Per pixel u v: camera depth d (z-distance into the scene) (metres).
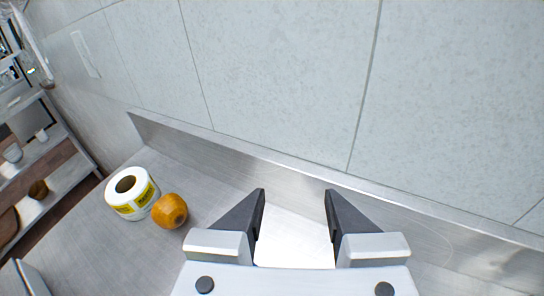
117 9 0.239
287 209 0.315
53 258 0.255
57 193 1.290
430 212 0.187
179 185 0.367
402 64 0.136
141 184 0.305
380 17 0.124
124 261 0.262
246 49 0.194
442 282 0.213
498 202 0.154
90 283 0.233
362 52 0.146
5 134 2.669
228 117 0.275
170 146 0.386
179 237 0.292
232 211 0.102
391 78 0.147
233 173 0.325
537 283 0.151
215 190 0.355
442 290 0.206
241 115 0.260
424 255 0.227
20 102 0.925
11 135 2.593
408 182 0.199
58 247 0.271
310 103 0.200
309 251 0.268
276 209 0.320
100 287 0.230
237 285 0.060
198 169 0.386
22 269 0.191
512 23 0.081
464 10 0.094
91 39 0.329
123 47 0.291
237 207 0.106
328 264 0.252
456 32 0.104
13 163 1.054
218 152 0.306
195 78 0.257
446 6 0.098
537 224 0.138
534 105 0.097
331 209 0.106
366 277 0.059
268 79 0.205
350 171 0.231
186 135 0.323
